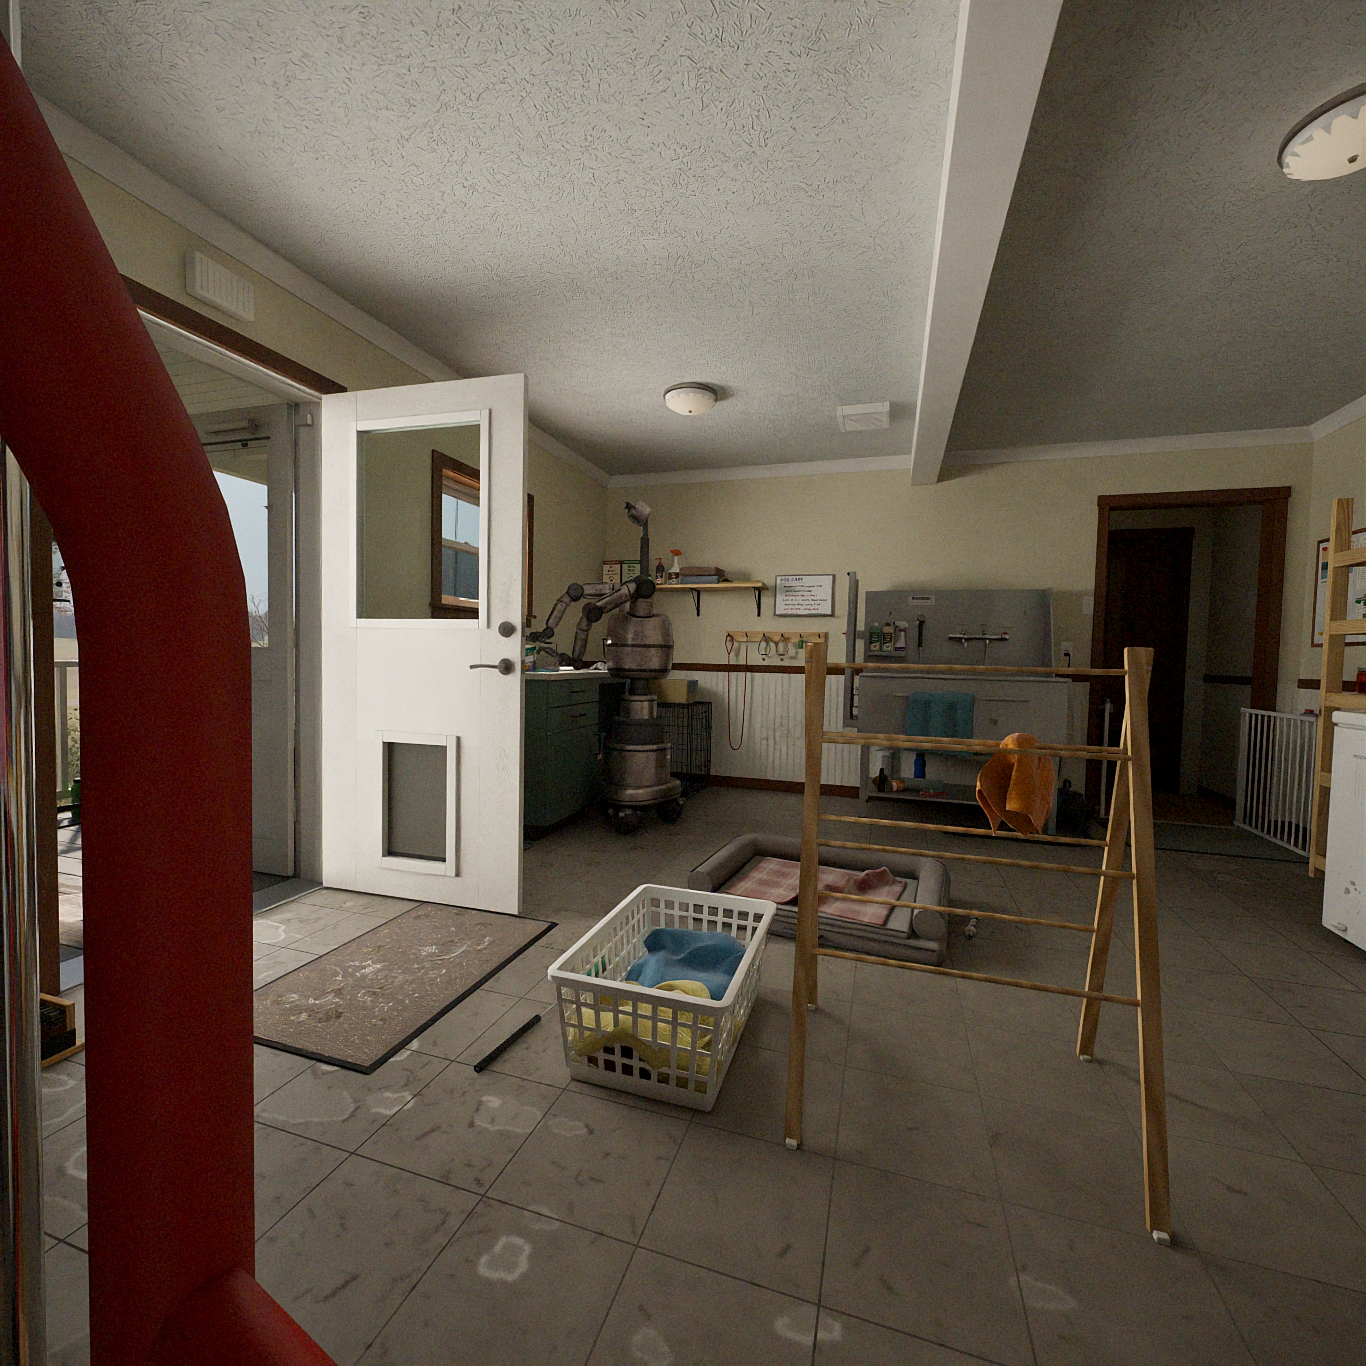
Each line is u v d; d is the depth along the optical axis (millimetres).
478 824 2424
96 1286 109
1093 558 4121
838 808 4280
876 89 1591
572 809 3591
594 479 4908
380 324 2775
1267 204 1954
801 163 1834
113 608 103
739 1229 1110
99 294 93
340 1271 1019
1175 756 5018
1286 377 3105
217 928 113
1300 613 3803
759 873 2640
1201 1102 1461
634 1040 1417
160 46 1520
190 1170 111
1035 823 1405
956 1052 1628
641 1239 1087
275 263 2324
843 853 2759
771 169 1859
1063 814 3822
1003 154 1537
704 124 1707
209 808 111
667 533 5001
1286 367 3003
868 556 4545
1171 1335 950
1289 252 2176
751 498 4789
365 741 2554
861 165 1836
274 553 2695
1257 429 3786
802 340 2851
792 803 4398
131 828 105
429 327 2810
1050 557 4195
